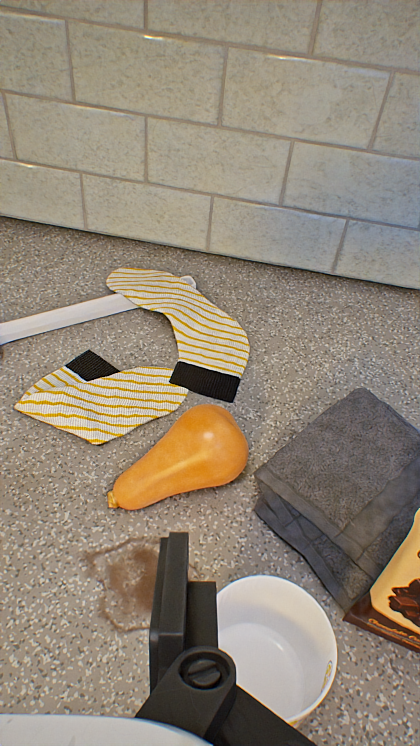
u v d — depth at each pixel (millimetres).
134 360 599
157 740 80
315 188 629
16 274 671
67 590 442
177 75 570
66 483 501
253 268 711
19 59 588
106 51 567
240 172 632
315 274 713
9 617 426
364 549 439
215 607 135
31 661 408
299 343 633
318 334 644
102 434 525
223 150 617
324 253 687
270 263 722
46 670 405
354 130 578
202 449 464
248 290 684
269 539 481
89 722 82
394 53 523
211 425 468
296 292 688
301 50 535
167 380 579
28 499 488
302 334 642
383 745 392
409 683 418
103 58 572
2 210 727
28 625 424
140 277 671
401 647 433
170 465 469
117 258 704
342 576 442
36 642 417
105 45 563
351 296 691
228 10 523
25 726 81
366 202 630
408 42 515
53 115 624
